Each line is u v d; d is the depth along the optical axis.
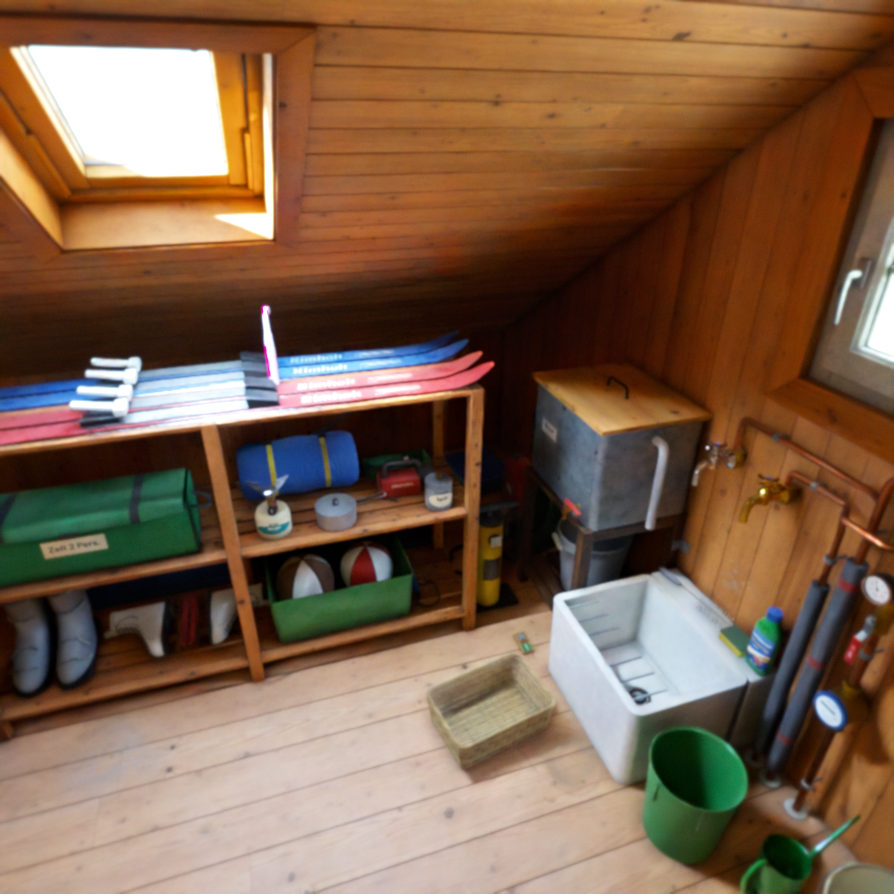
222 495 1.789
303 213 1.618
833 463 1.547
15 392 1.832
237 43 0.968
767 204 1.623
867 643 1.456
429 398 1.858
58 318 2.096
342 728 1.997
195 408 1.717
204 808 1.764
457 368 1.992
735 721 1.869
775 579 1.787
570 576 2.358
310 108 1.181
